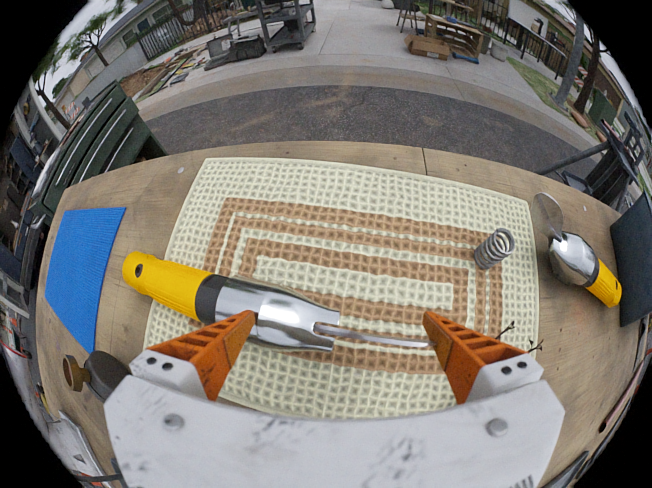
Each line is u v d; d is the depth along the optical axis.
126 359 0.181
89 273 0.225
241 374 0.173
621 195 0.319
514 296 0.174
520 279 0.179
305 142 0.262
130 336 0.192
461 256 0.194
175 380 0.057
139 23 4.487
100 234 0.248
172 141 1.620
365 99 1.551
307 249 0.209
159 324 0.192
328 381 0.167
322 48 1.996
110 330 0.195
